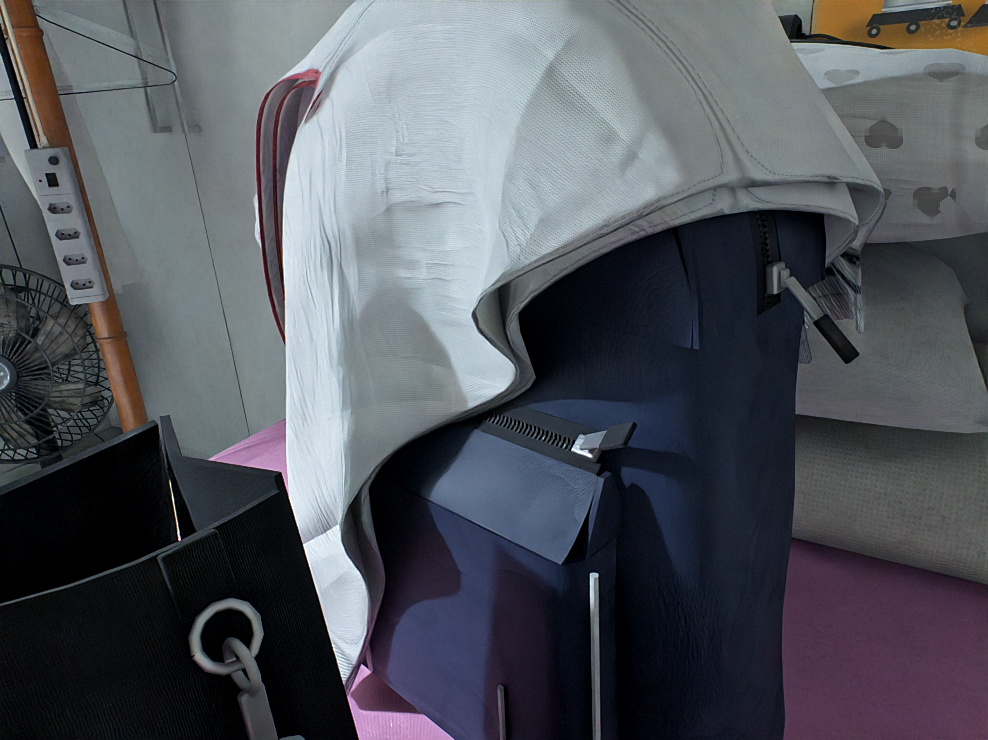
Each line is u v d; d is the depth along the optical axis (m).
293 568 0.249
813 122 0.315
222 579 0.223
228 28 1.298
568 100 0.248
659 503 0.312
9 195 1.753
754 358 0.313
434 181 0.327
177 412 1.835
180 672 0.219
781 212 0.320
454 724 0.421
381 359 0.360
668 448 0.302
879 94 0.478
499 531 0.333
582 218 0.254
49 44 1.174
